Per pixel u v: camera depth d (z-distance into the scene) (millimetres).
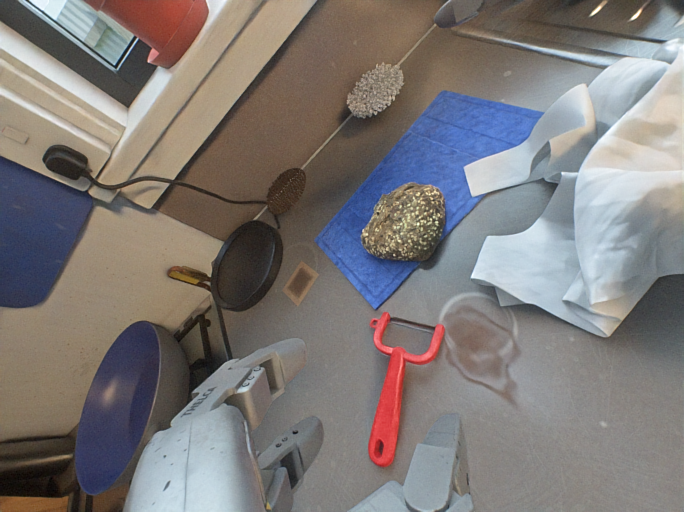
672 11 297
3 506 623
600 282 203
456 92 417
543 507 223
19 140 337
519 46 380
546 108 333
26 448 708
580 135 255
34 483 739
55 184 413
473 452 259
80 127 381
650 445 204
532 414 246
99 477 496
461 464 103
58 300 549
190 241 587
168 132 409
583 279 217
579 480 217
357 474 309
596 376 232
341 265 420
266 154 521
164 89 369
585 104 254
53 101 354
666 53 238
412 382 310
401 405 308
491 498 242
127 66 436
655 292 230
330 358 379
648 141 219
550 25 366
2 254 443
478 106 382
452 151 381
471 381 280
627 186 203
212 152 479
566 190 253
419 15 475
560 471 224
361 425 325
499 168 332
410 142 428
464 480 101
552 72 345
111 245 522
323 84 483
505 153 334
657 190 195
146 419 560
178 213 524
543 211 297
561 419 234
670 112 213
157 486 76
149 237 543
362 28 452
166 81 370
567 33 348
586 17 349
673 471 195
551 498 222
